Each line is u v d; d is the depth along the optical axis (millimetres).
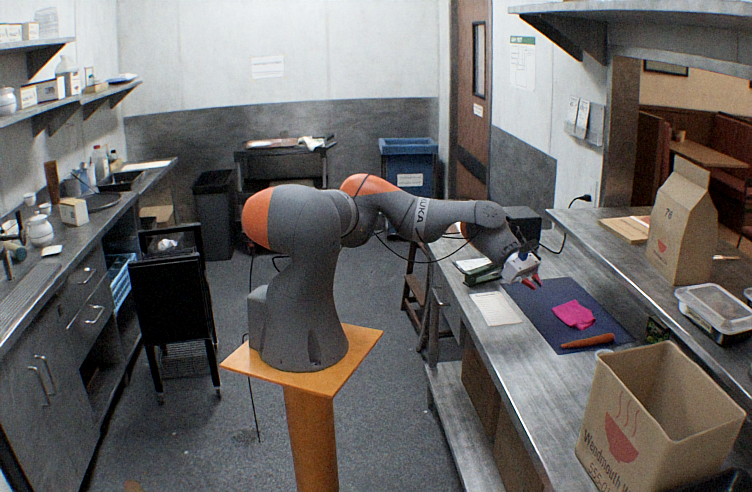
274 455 2272
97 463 2127
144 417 2473
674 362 979
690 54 1274
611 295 1738
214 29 4103
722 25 992
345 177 4680
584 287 1803
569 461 1040
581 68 1983
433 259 2110
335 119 4489
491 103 3153
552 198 2404
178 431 2394
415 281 3296
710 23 1017
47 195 2818
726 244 1566
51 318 1811
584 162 2061
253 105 4373
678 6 910
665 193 1366
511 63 2754
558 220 1798
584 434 1018
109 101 3924
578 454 1037
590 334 1511
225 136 4443
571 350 1440
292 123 4465
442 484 2092
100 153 3494
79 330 2067
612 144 1843
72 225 2417
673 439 965
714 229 1240
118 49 4050
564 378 1324
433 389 2327
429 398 2534
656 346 995
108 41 3804
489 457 1906
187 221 4677
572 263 1994
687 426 920
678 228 1275
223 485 2081
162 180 4518
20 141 2509
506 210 2142
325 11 4145
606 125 1840
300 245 1275
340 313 3486
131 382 2744
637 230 1651
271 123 4446
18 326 1512
